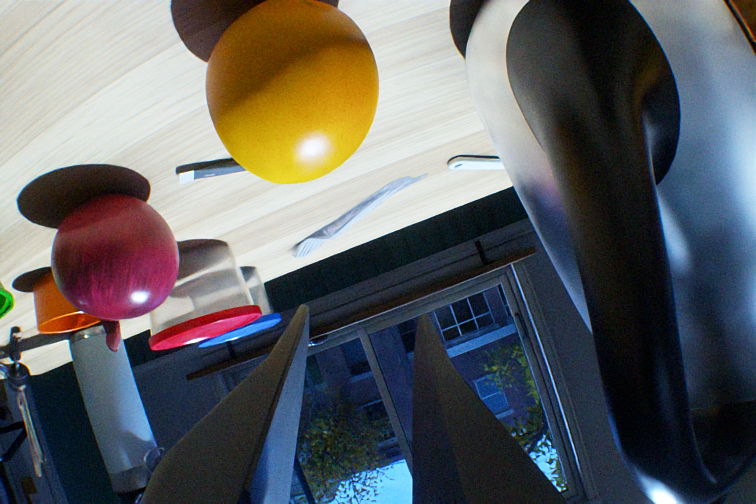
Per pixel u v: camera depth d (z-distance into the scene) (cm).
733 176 9.7
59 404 178.9
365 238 61.7
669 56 10.1
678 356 7.9
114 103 14.9
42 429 159.4
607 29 10.5
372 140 29.2
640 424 8.0
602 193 9.6
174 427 205.3
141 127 17.4
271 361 10.5
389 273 198.2
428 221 198.9
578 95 10.7
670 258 11.7
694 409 12.7
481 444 8.5
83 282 18.1
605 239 9.4
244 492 7.1
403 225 62.4
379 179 38.2
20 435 112.9
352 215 46.9
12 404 154.3
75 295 18.5
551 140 11.7
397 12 16.5
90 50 11.7
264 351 182.8
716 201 10.2
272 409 9.1
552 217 16.2
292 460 11.9
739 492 147.0
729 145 9.6
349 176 34.7
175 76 15.2
